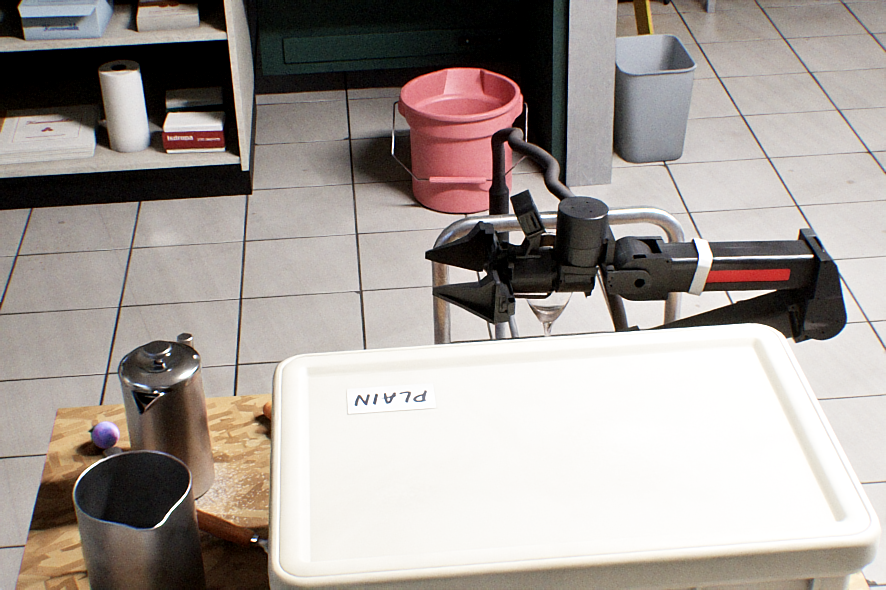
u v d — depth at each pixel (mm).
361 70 5010
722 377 1746
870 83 4800
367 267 3883
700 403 1703
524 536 1515
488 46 4710
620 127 4352
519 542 1507
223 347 3575
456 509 1554
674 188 4214
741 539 1485
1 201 4201
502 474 1602
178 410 1847
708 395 1716
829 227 3996
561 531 1520
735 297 3705
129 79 4084
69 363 3535
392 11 4634
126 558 1618
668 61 4452
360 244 3989
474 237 1899
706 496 1561
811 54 5019
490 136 4011
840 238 3943
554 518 1538
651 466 1607
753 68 4931
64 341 3618
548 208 4133
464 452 1637
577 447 1639
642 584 1482
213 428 2062
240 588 1784
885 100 4685
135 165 4129
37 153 4142
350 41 4664
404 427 1680
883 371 3412
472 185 4066
